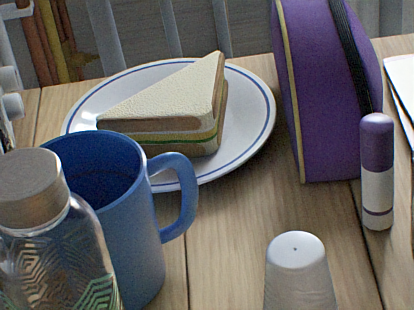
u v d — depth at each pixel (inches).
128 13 70.45
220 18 42.01
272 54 35.59
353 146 28.42
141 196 24.17
